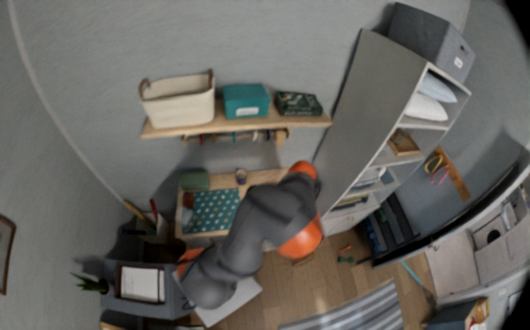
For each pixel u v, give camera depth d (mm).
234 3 513
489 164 403
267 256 1726
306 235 353
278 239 364
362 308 1242
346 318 1203
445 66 342
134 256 1472
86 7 353
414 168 920
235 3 514
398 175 1086
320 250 1747
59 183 709
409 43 433
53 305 366
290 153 1255
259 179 1286
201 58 680
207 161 1211
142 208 1655
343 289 1430
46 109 589
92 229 962
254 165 1311
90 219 965
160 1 453
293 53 703
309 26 601
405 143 900
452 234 631
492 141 366
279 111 775
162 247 1731
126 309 778
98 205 1093
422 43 368
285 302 1400
